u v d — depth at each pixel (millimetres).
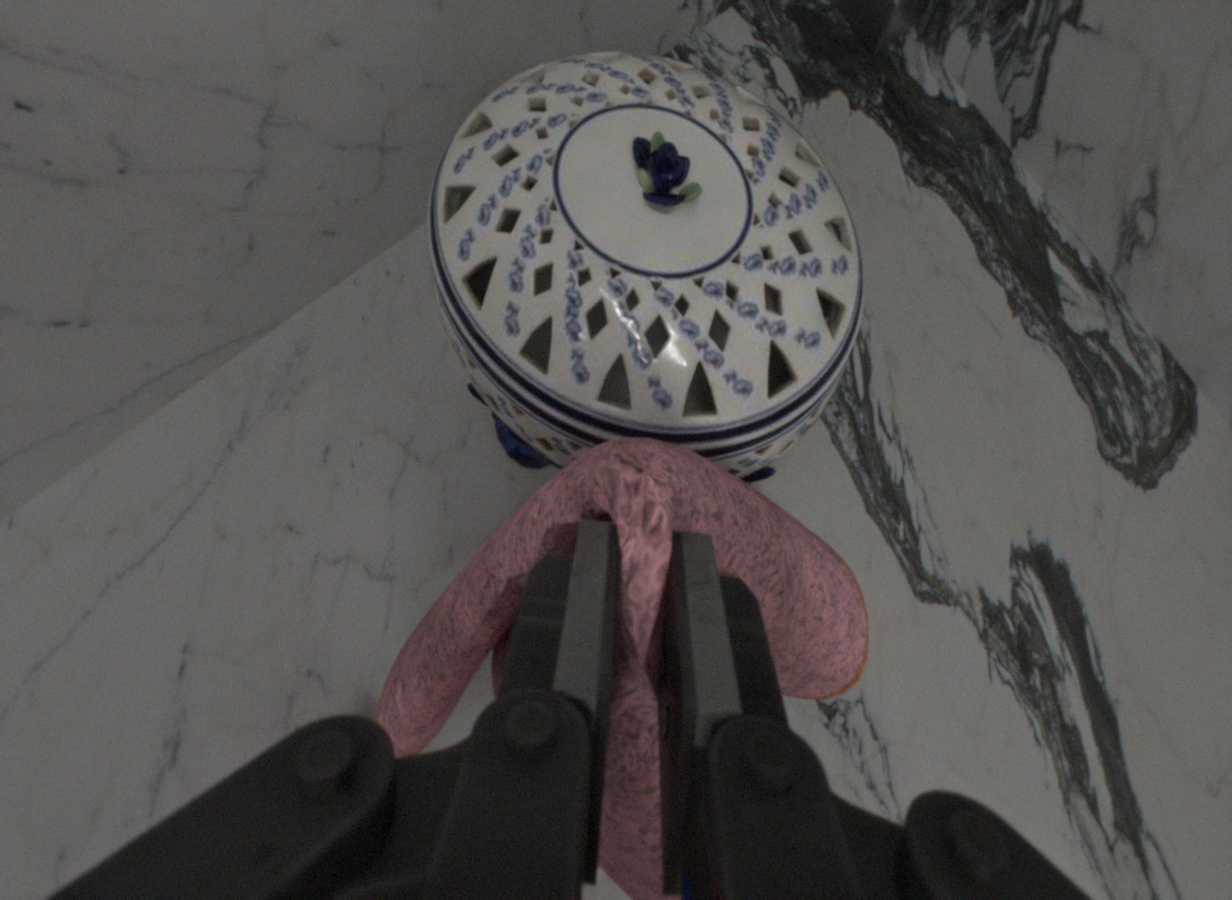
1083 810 319
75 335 286
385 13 276
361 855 56
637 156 242
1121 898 310
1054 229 404
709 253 244
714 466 142
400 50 293
